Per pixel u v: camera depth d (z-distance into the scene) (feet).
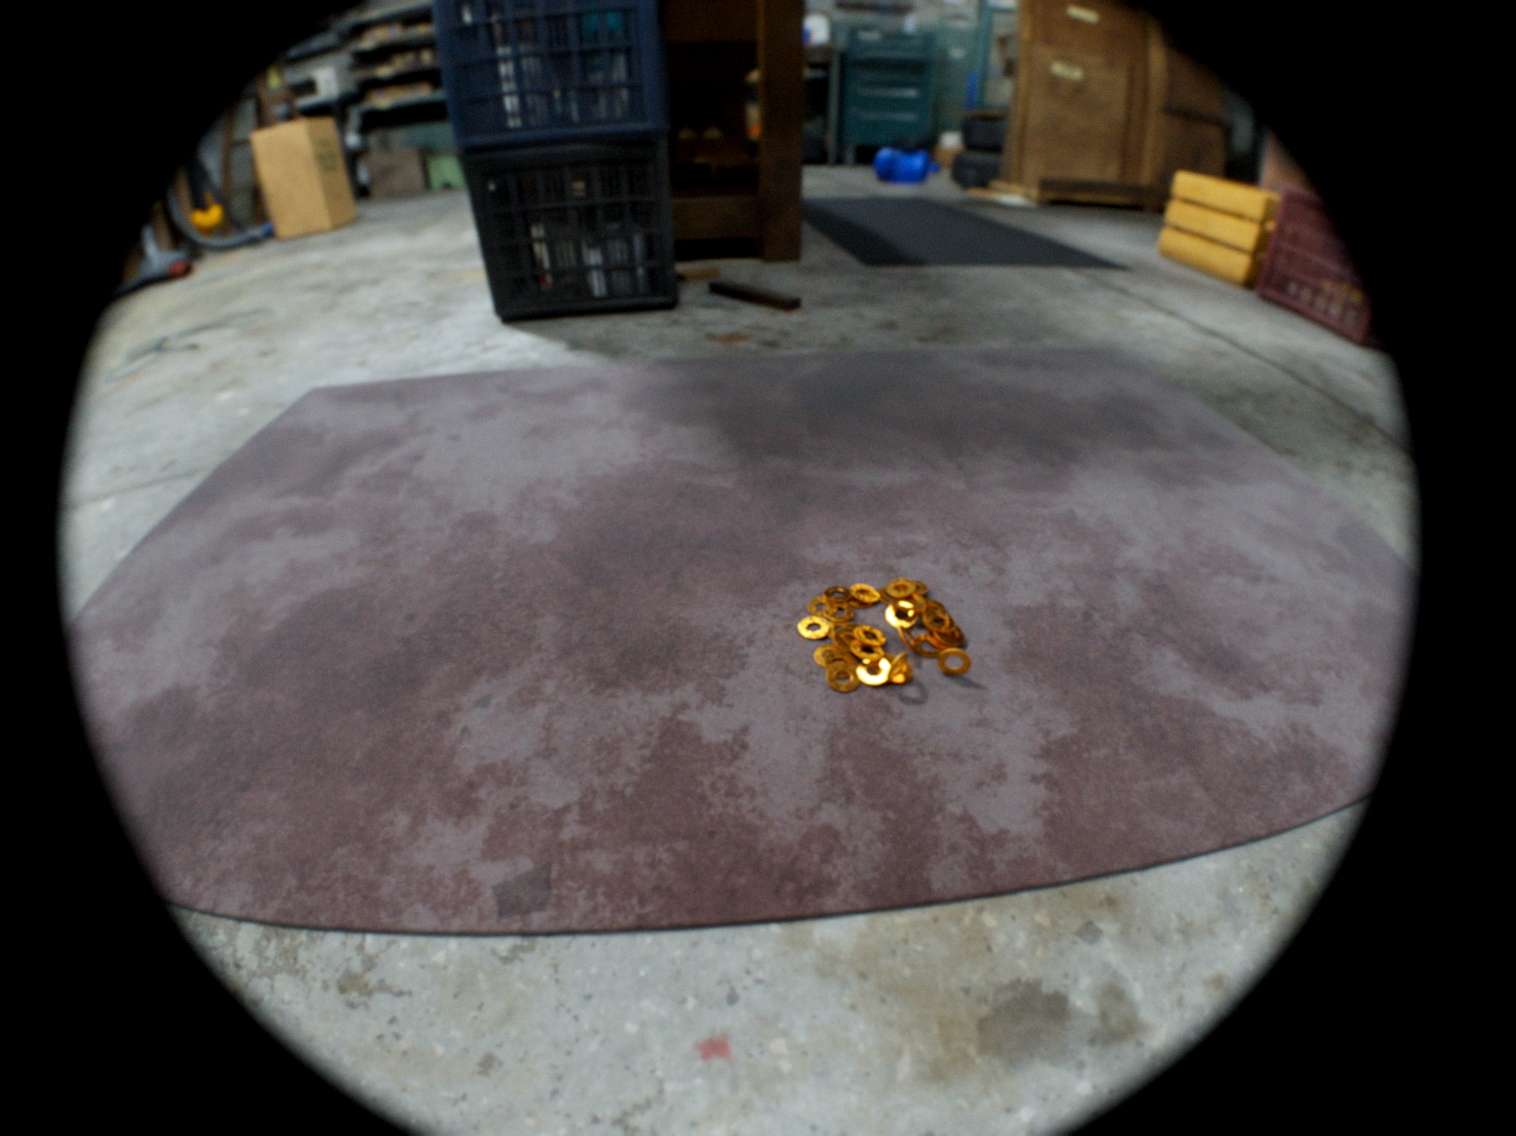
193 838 0.899
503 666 1.246
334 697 1.176
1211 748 1.025
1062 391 2.387
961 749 1.061
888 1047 0.701
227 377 2.942
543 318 3.403
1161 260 4.987
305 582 1.484
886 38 12.729
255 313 4.160
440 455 2.036
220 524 1.725
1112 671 1.192
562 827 0.957
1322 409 2.333
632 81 2.698
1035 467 1.879
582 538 1.616
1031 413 2.212
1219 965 0.726
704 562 1.519
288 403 2.550
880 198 8.233
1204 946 0.755
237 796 0.978
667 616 1.360
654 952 0.809
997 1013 0.724
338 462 2.026
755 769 1.041
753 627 1.326
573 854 0.920
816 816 0.967
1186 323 3.312
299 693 1.182
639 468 1.924
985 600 1.380
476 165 2.846
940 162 14.575
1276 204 3.768
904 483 1.812
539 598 1.420
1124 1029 0.682
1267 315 3.614
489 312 3.607
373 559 1.559
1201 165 8.246
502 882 0.880
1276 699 1.102
